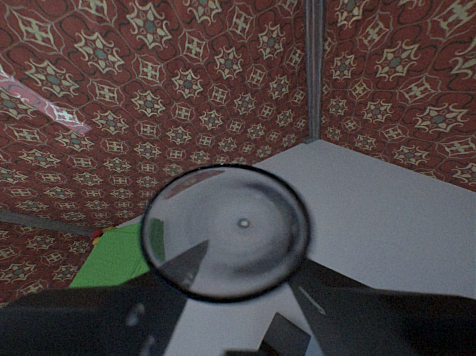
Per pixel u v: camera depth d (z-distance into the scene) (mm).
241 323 281
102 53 277
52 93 297
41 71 272
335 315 51
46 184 434
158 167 501
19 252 444
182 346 289
